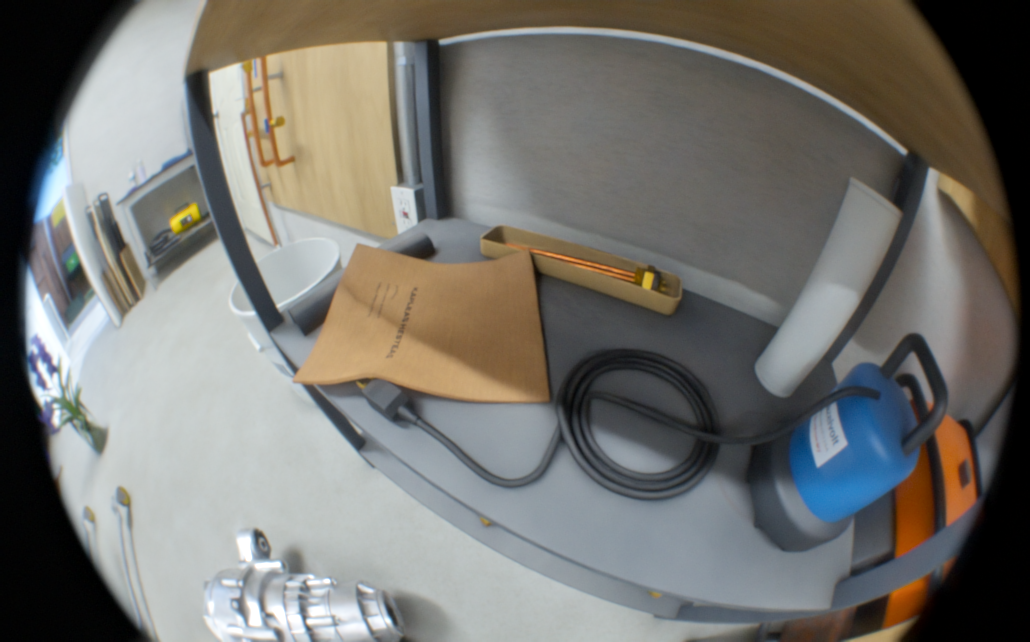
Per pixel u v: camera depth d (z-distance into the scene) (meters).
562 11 0.207
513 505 0.195
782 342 0.250
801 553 0.129
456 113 0.438
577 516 0.189
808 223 0.270
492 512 0.190
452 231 0.513
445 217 0.559
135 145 0.639
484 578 0.444
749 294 0.372
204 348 0.793
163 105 0.732
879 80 0.054
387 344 0.300
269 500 0.476
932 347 0.168
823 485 0.115
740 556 0.146
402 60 0.386
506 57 0.344
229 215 0.214
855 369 0.125
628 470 0.210
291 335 0.308
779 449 0.171
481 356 0.299
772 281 0.341
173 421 0.524
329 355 0.278
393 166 0.552
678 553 0.160
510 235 0.474
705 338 0.334
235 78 0.700
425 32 0.285
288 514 0.466
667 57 0.254
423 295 0.368
